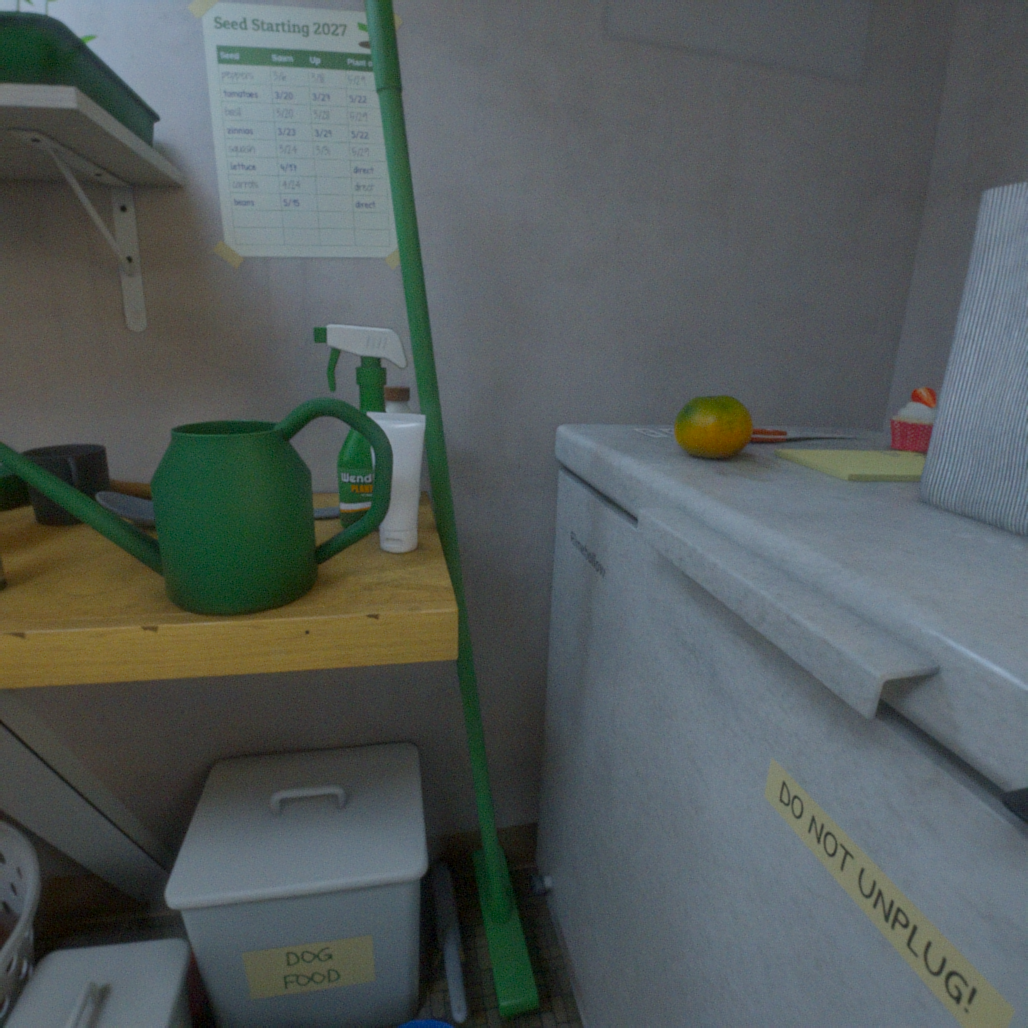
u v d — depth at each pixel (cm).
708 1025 46.3
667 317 85.5
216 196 69.5
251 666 46.1
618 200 79.3
